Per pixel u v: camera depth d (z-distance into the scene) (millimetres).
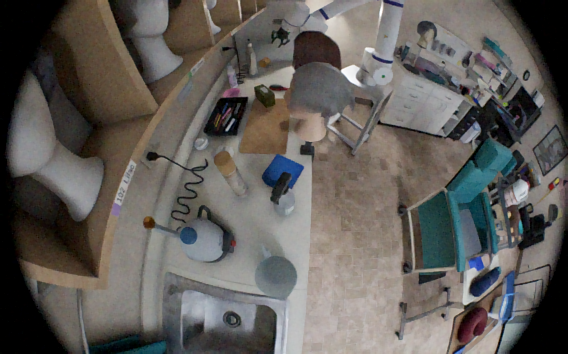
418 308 983
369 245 1338
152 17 160
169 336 357
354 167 1711
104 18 56
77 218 118
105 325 156
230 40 983
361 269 1242
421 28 821
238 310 592
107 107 189
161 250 526
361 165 1723
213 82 905
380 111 1451
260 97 872
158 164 550
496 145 472
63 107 121
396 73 1404
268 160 731
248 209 630
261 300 473
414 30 1072
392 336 886
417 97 1441
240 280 507
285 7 784
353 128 1972
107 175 167
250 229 595
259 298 475
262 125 822
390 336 890
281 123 827
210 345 446
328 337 962
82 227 124
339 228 1423
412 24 1018
